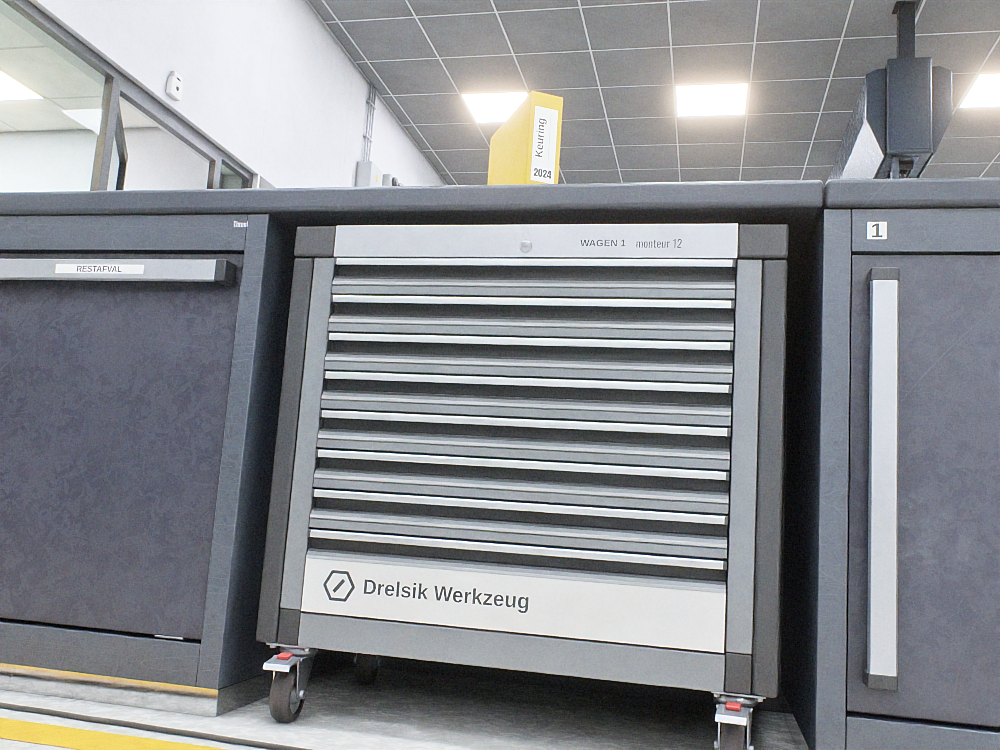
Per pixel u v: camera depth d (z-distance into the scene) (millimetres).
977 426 1438
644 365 1570
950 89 5753
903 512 1442
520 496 1580
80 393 1806
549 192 1630
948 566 1415
